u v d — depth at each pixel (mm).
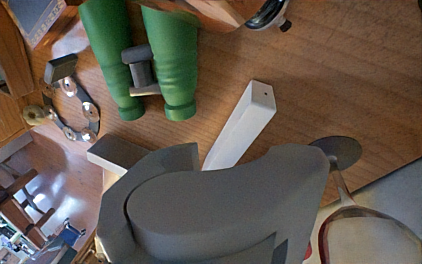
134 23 209
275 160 75
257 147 243
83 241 4741
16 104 383
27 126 437
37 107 393
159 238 53
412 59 130
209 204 59
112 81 224
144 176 90
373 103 159
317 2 135
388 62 138
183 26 155
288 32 155
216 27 110
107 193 83
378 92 152
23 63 310
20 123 414
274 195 55
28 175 2657
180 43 164
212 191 65
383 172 190
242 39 174
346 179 214
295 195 55
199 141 280
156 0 84
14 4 225
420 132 155
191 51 173
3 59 277
